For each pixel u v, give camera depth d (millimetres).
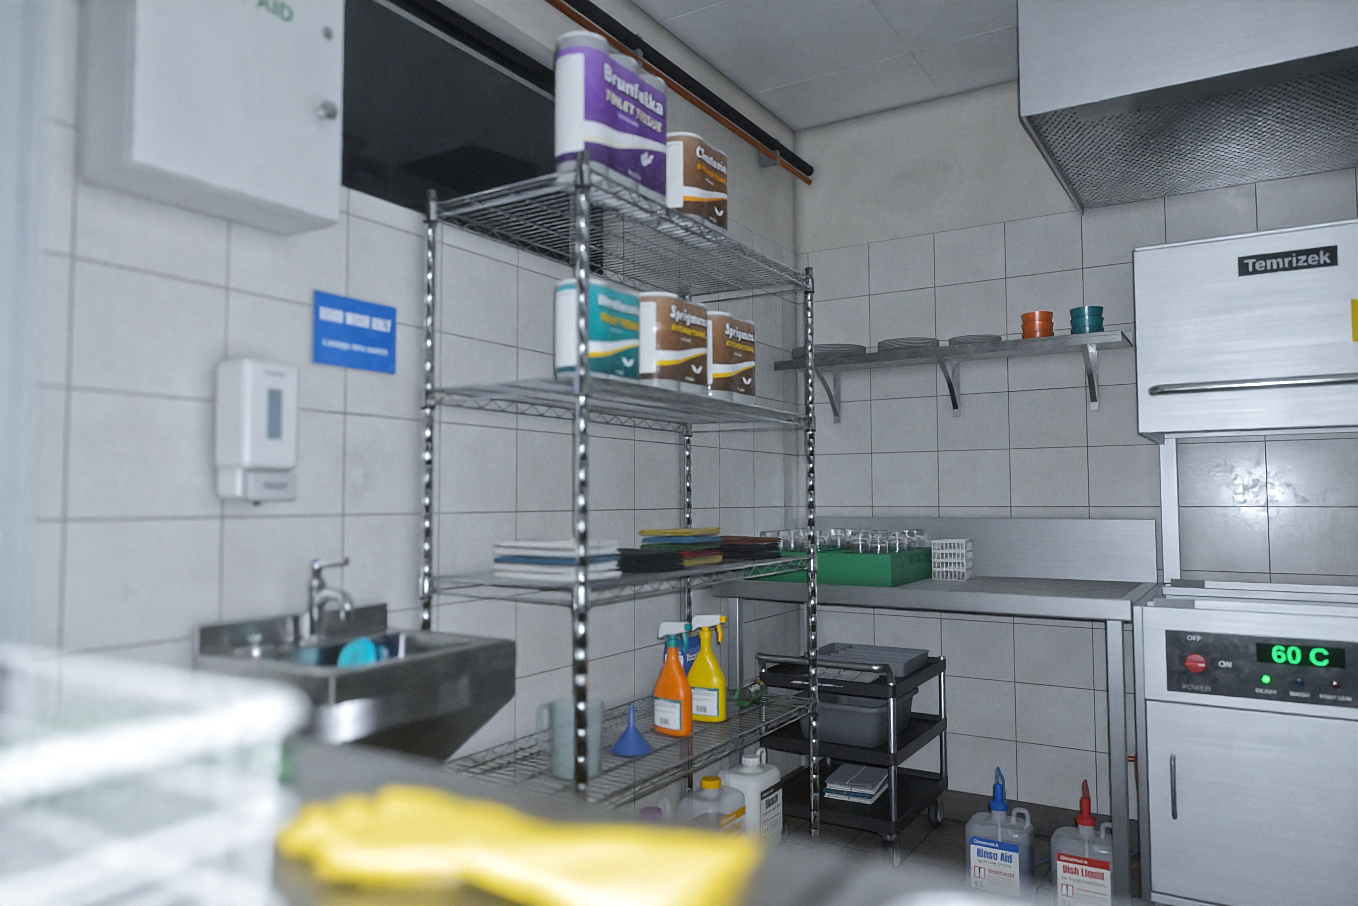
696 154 2185
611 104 1896
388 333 1911
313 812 633
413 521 1960
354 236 1853
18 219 876
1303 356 2174
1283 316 2198
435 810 629
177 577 1528
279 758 762
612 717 2518
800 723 3015
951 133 3363
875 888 541
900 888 541
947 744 3273
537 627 2286
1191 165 2704
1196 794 2224
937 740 3292
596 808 681
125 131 1350
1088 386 3081
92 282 1430
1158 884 2258
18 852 541
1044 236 3175
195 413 1563
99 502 1428
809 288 2669
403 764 797
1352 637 2077
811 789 2601
